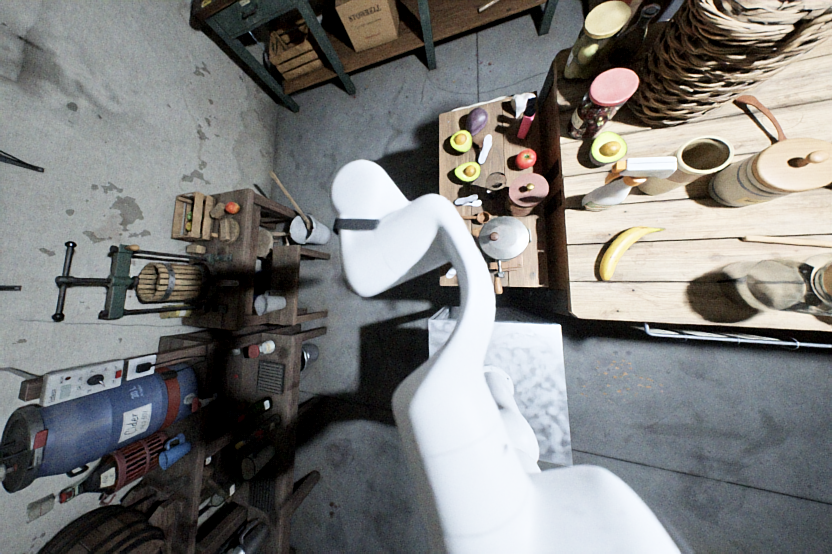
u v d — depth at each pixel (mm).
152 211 1340
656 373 1116
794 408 960
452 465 137
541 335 676
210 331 1540
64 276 851
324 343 1778
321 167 1981
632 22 1205
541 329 677
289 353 1397
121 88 1227
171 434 1215
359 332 1686
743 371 1020
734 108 500
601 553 112
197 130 1575
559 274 641
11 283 920
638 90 514
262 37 2013
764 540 949
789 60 368
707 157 446
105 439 866
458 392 152
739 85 411
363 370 1643
